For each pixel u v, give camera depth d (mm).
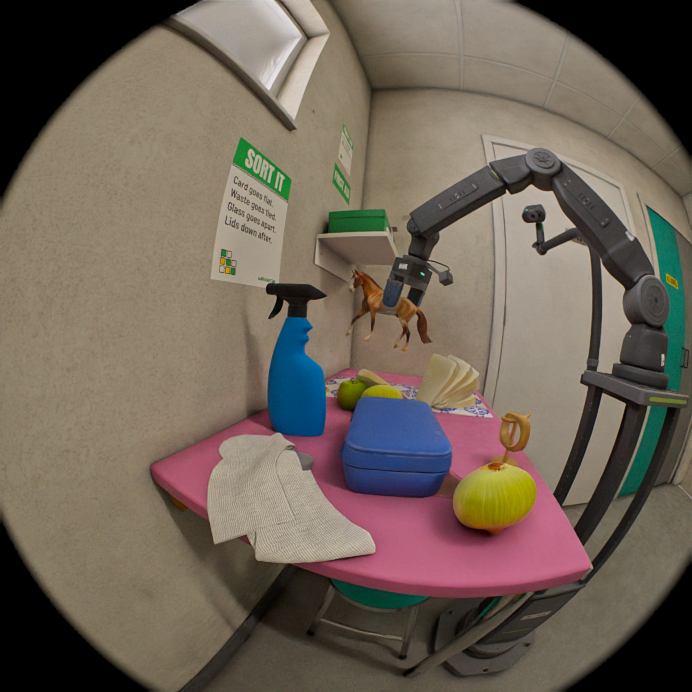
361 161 969
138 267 209
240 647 291
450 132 876
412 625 328
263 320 504
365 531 194
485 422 530
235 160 308
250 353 475
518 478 181
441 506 251
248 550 458
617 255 210
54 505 69
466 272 992
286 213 510
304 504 237
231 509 208
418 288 550
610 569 332
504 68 427
